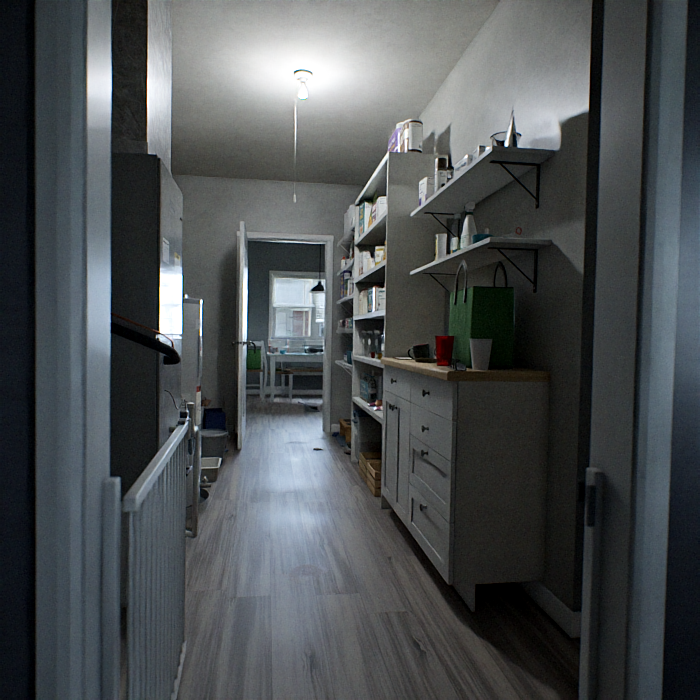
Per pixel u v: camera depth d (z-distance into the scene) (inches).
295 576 92.17
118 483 34.77
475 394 80.37
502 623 78.23
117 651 35.05
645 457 35.85
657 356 35.65
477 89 112.37
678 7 35.11
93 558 32.67
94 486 32.68
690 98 36.11
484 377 80.45
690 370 36.80
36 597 30.70
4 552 30.79
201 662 67.69
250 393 368.97
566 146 78.39
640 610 36.17
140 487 37.77
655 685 36.62
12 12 29.89
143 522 40.36
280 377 372.05
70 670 30.92
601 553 39.43
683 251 36.42
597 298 40.30
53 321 30.15
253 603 82.75
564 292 78.42
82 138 30.39
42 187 29.96
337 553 102.32
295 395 367.94
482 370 82.40
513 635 75.12
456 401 80.04
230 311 222.65
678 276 36.43
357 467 169.52
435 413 87.94
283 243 369.23
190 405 96.28
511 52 96.71
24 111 30.16
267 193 223.20
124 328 78.10
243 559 98.84
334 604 82.89
